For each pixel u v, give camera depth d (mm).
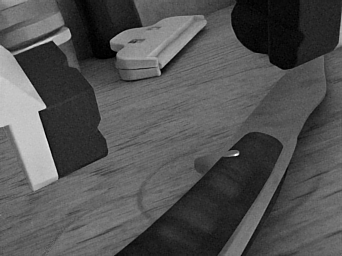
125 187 169
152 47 316
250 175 117
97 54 415
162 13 462
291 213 123
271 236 117
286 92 189
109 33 400
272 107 177
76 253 140
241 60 266
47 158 76
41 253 147
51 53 84
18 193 197
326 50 88
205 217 103
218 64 275
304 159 145
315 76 194
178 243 96
